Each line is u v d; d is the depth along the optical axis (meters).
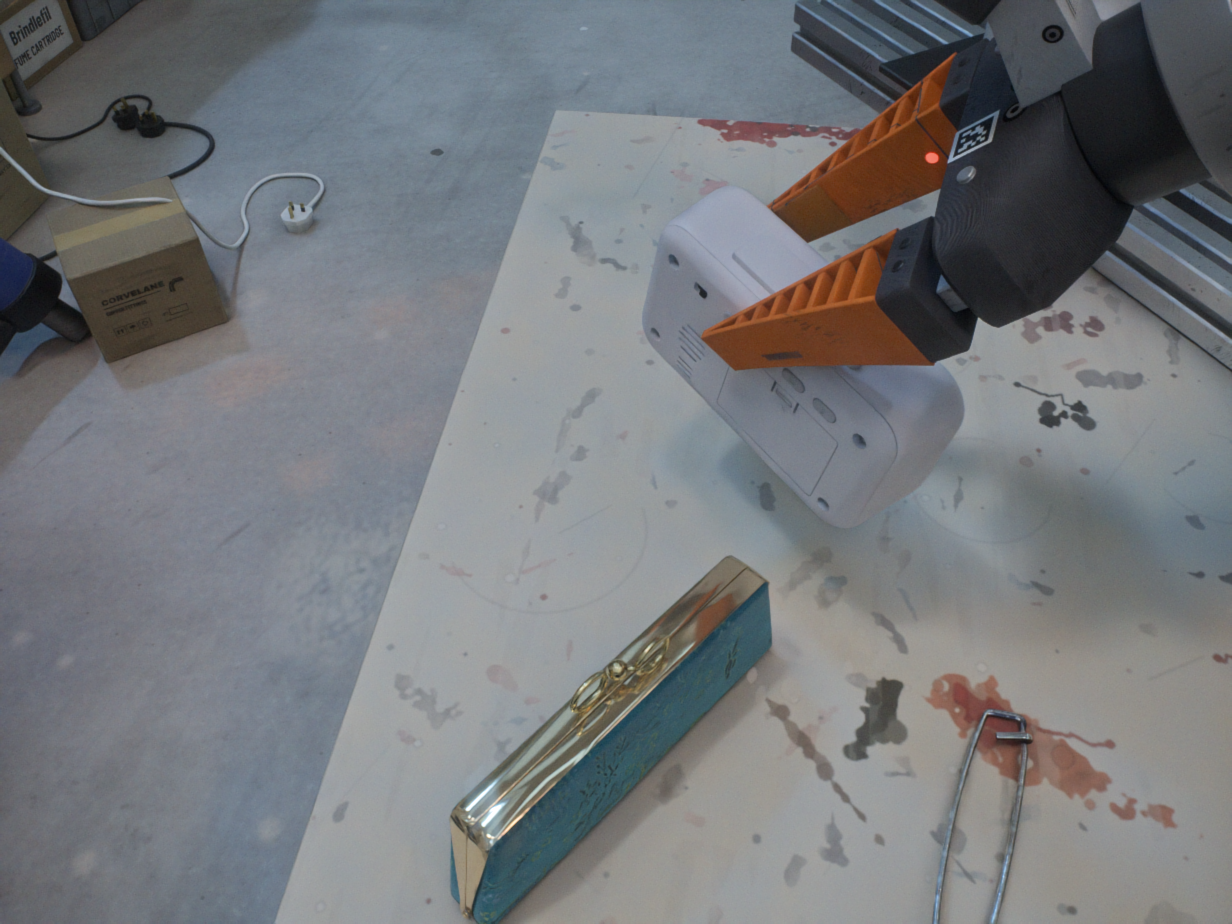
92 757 1.220
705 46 2.341
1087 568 0.491
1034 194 0.282
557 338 0.605
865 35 0.759
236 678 1.289
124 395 1.627
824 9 0.788
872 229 0.670
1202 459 0.535
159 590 1.379
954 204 0.293
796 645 0.465
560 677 0.458
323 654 1.310
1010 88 0.308
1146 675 0.452
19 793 1.190
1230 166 0.256
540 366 0.590
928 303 0.301
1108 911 0.386
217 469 1.520
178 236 1.614
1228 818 0.408
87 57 2.381
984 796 0.418
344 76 2.284
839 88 2.208
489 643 0.470
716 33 2.382
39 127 2.178
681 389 0.576
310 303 1.766
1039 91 0.289
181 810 1.175
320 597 1.367
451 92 2.226
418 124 2.142
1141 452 0.539
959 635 0.468
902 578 0.489
